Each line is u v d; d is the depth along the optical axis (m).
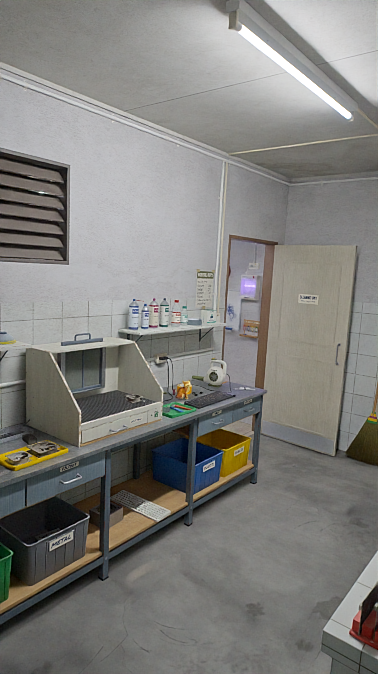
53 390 2.481
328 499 3.655
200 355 3.987
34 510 2.680
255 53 2.080
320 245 4.410
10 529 2.568
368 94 2.479
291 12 1.739
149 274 3.366
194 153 3.574
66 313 2.840
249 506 3.483
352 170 4.268
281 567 2.780
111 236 3.040
